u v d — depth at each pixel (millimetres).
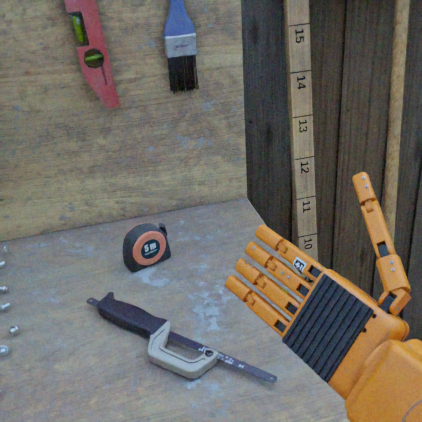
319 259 1365
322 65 1133
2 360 770
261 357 747
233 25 959
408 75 1194
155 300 860
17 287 908
